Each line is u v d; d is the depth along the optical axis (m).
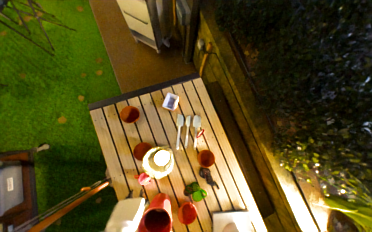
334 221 0.819
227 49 0.912
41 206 1.131
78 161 1.226
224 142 0.697
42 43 1.366
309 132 0.706
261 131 0.841
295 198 0.798
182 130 0.674
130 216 0.330
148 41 1.416
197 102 0.712
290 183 0.811
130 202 0.383
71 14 1.468
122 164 0.604
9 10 1.365
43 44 1.366
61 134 1.251
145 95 0.675
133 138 0.631
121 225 0.305
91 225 1.164
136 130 0.639
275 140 0.858
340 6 0.474
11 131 1.194
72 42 1.405
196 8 0.907
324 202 0.832
